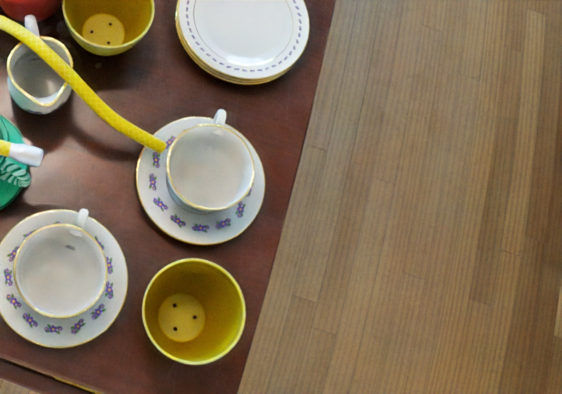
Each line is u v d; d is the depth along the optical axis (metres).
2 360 0.770
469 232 1.542
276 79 0.855
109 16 0.880
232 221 0.781
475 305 1.485
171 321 0.756
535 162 1.596
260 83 0.837
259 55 0.844
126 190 0.810
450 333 1.465
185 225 0.781
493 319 1.473
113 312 0.748
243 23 0.858
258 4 0.867
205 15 0.862
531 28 1.721
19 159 0.723
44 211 0.785
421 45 1.704
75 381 0.741
